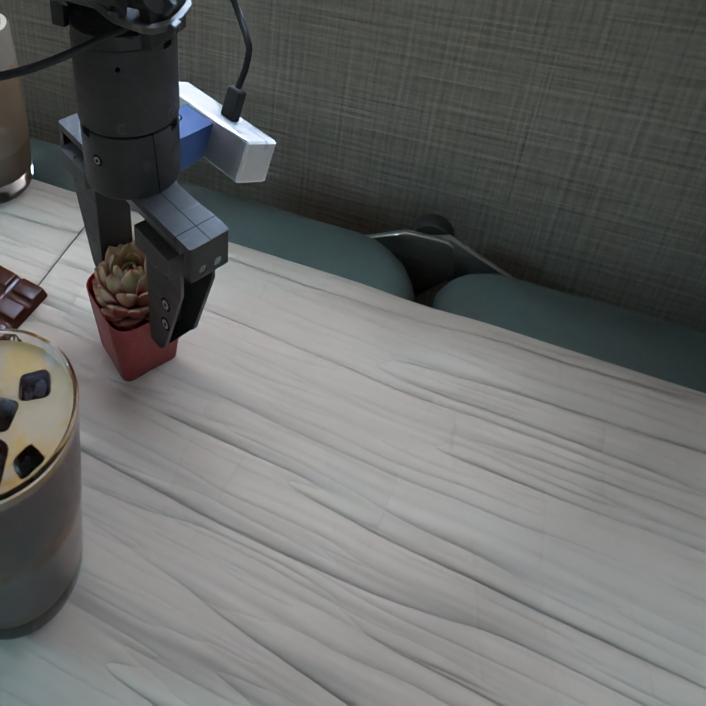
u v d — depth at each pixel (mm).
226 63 625
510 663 308
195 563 345
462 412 414
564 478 379
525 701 297
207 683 304
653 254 530
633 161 507
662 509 365
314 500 371
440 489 376
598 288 562
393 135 583
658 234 522
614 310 485
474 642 315
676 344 458
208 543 353
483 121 543
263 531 357
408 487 378
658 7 457
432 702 298
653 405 416
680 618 323
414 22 533
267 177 661
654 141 494
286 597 332
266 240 547
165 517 364
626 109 493
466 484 377
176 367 444
